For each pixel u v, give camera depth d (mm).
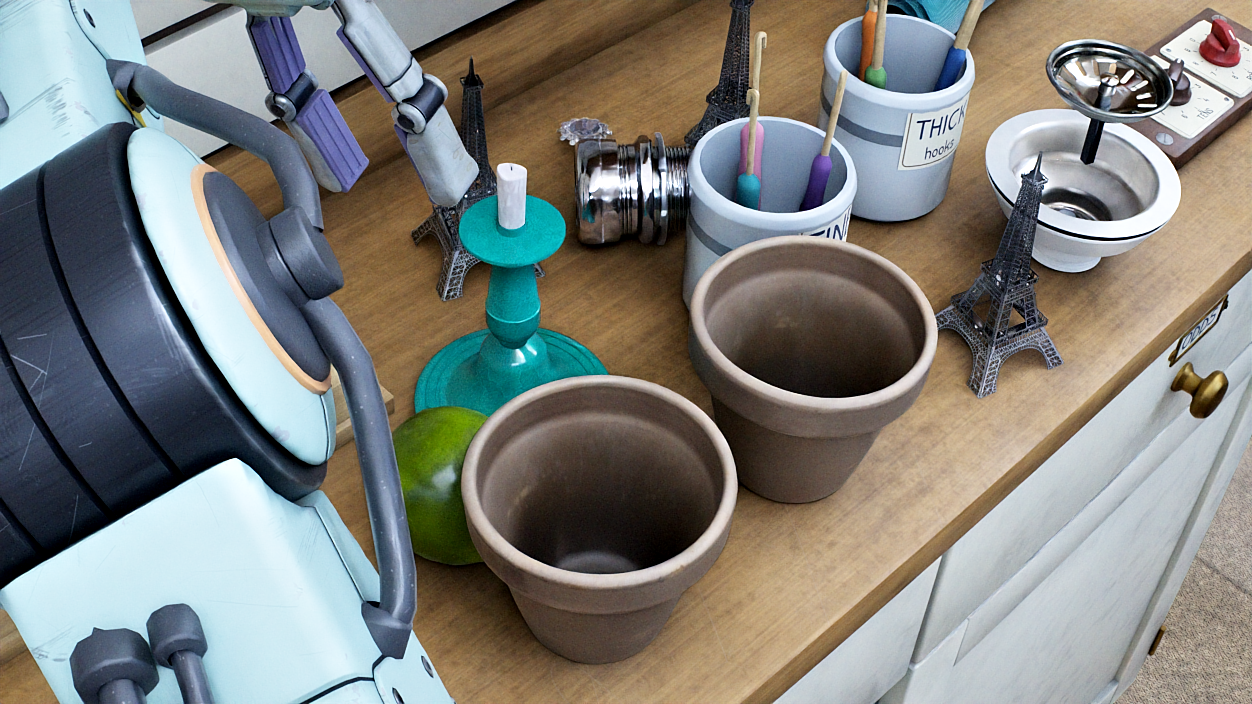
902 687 974
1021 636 1157
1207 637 1803
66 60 266
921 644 938
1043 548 1028
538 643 734
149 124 297
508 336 781
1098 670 1491
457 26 944
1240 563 1881
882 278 782
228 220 244
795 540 784
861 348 801
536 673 723
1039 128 932
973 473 819
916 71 958
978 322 862
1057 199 949
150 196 233
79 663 226
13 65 269
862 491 807
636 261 916
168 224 231
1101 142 937
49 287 226
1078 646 1345
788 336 813
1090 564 1196
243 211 254
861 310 795
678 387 850
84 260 226
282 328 244
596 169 883
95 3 298
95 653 225
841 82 787
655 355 866
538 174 965
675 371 858
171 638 225
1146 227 873
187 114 271
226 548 231
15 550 232
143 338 225
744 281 789
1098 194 941
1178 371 1037
